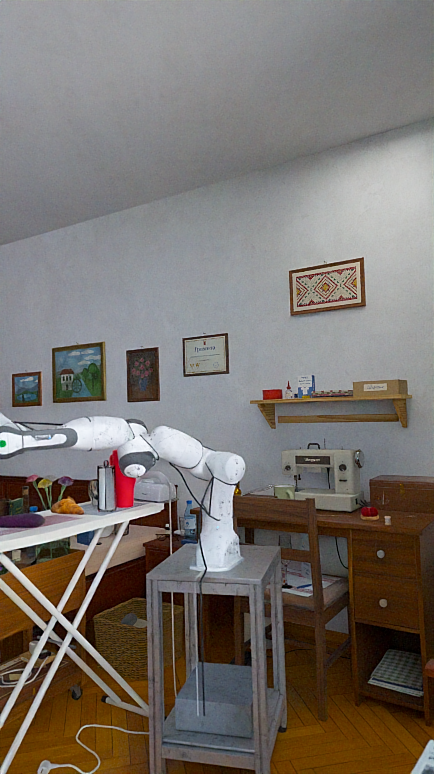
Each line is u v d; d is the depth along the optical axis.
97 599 2.860
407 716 2.226
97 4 1.917
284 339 3.122
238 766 1.772
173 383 3.538
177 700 1.909
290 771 1.911
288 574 2.595
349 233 2.932
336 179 2.978
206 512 1.978
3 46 2.119
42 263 4.238
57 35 2.064
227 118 2.663
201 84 2.385
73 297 4.049
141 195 3.557
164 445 1.859
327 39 2.128
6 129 2.714
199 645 2.937
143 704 2.216
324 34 2.100
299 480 3.053
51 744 2.111
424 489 2.479
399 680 2.298
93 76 2.311
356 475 2.598
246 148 2.968
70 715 2.305
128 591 3.053
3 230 4.152
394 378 2.788
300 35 2.101
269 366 3.169
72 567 2.402
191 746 1.830
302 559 2.258
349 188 2.938
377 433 2.827
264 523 2.563
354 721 2.198
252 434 3.219
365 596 2.293
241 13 1.977
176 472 3.509
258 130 2.784
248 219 3.266
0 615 2.104
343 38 2.126
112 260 3.848
